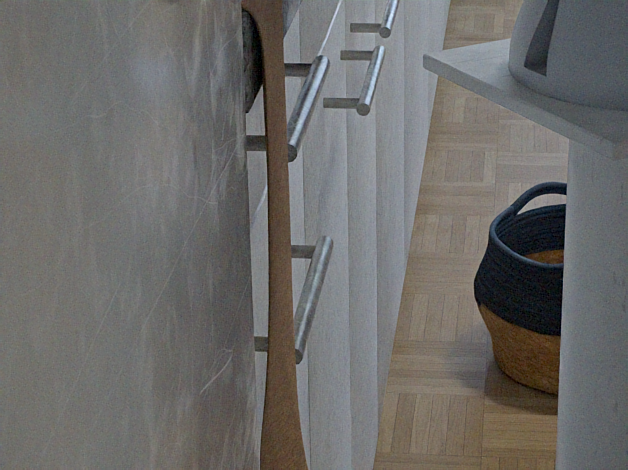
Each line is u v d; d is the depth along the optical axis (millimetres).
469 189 2962
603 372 1278
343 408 1532
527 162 3081
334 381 1446
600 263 1247
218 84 613
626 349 1263
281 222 765
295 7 836
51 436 401
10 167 362
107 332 454
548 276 2171
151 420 513
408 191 2407
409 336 2430
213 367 619
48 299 395
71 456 420
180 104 544
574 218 1259
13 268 366
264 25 705
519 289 2200
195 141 572
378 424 1959
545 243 2428
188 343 569
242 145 671
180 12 540
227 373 650
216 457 630
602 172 1220
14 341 369
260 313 1004
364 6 1636
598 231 1239
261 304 1008
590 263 1254
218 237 622
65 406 413
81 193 422
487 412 2218
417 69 2550
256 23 694
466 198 2923
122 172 466
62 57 401
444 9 3449
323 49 1297
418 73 2579
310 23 1210
